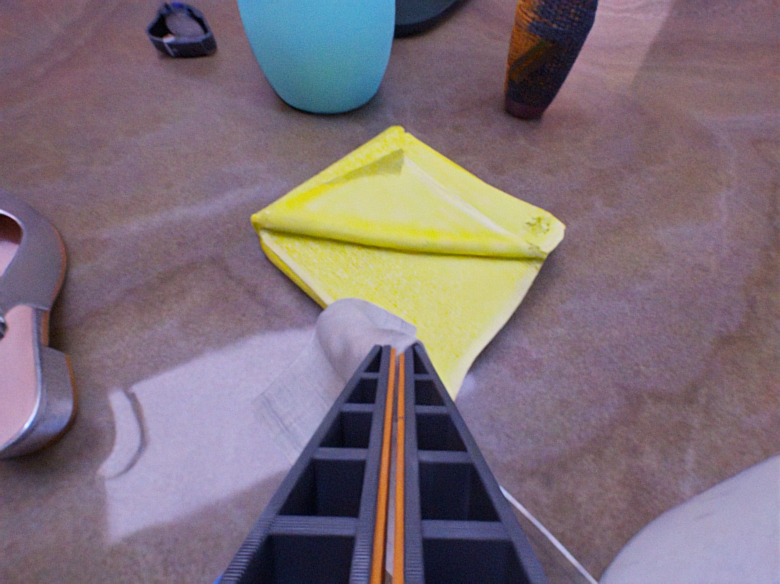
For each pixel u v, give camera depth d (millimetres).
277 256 310
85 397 267
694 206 390
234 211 358
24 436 220
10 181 363
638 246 360
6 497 235
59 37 489
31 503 234
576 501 249
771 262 358
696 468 263
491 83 484
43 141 393
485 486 51
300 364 282
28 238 289
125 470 246
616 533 241
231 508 238
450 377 261
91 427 257
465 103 460
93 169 376
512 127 441
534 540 91
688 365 301
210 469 248
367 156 357
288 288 319
